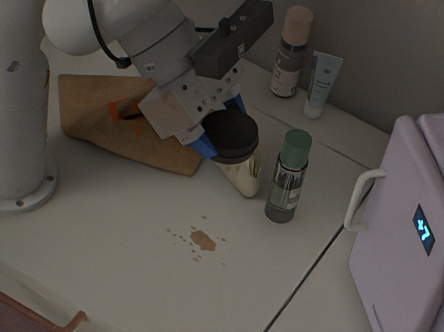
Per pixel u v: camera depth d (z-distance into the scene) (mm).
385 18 1602
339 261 1538
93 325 1475
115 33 1237
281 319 1464
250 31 1291
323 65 1624
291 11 1605
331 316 1482
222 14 1729
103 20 1218
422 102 1662
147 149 1554
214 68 1249
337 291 1508
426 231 1289
